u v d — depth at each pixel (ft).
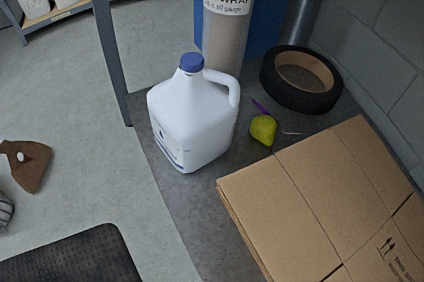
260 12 2.611
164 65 3.340
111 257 1.939
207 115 1.480
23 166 1.971
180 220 1.683
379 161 1.867
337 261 1.411
